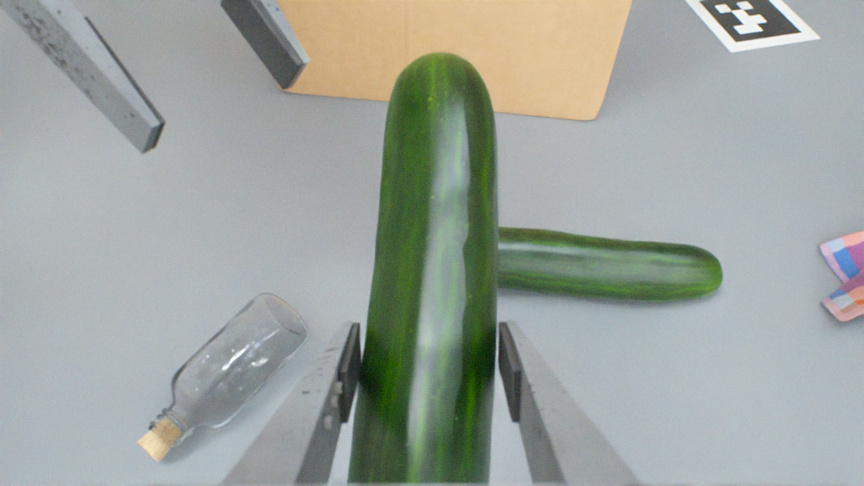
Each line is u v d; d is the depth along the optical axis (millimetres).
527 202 456
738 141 497
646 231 441
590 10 433
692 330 394
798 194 464
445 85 184
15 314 394
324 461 131
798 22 595
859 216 452
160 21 581
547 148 489
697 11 604
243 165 473
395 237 178
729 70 550
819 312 403
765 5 611
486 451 166
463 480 156
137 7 594
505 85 490
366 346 176
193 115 506
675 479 339
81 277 411
